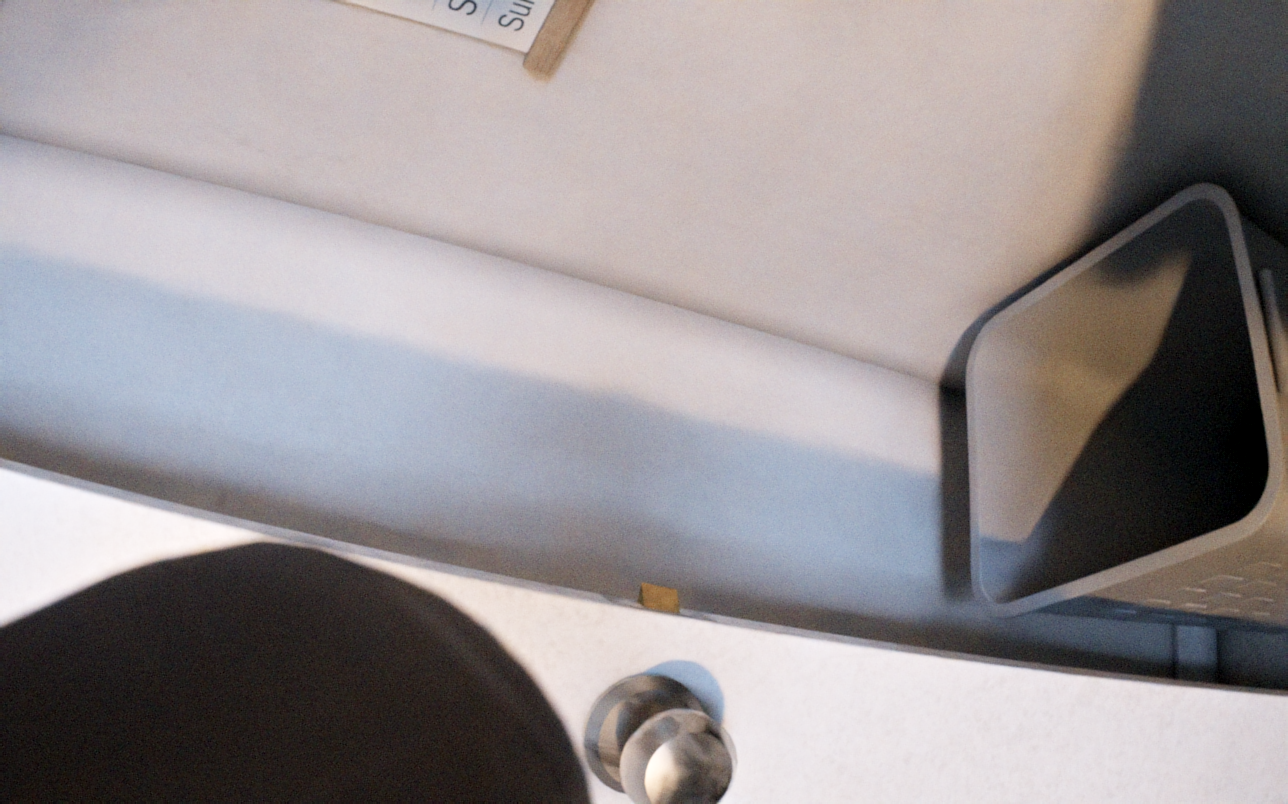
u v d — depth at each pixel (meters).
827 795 0.556
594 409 0.977
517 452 0.932
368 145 0.839
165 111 0.798
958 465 1.131
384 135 0.826
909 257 0.931
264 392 0.857
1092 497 0.986
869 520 1.058
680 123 0.791
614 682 0.513
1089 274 0.860
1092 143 0.752
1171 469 1.046
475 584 0.488
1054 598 0.804
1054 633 1.111
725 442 1.021
